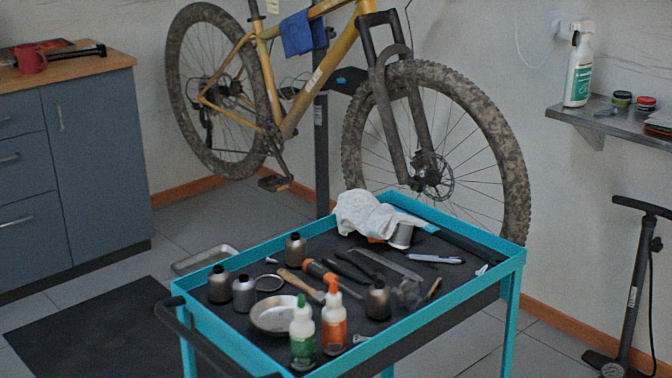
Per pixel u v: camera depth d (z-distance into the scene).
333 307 1.309
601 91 2.354
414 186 2.186
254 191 3.870
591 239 2.550
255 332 1.416
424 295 1.523
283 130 2.672
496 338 2.714
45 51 2.912
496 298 1.649
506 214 2.005
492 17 2.587
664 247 2.350
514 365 2.575
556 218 2.636
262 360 1.311
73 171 2.898
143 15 3.360
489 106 1.947
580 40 2.172
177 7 3.462
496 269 1.560
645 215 2.277
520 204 1.950
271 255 1.677
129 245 3.181
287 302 1.464
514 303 1.670
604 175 2.437
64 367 2.590
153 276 3.130
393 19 2.199
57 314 2.880
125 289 3.034
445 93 2.041
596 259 2.559
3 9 2.951
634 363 2.554
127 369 2.575
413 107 2.236
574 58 2.176
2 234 2.786
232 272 1.613
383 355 1.423
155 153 3.634
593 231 2.534
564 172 2.552
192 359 1.622
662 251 2.360
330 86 2.811
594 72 2.353
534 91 2.546
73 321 2.837
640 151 2.315
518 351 2.644
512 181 1.939
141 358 2.629
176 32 3.063
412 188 2.195
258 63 2.716
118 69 2.888
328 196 3.184
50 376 2.547
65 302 2.963
